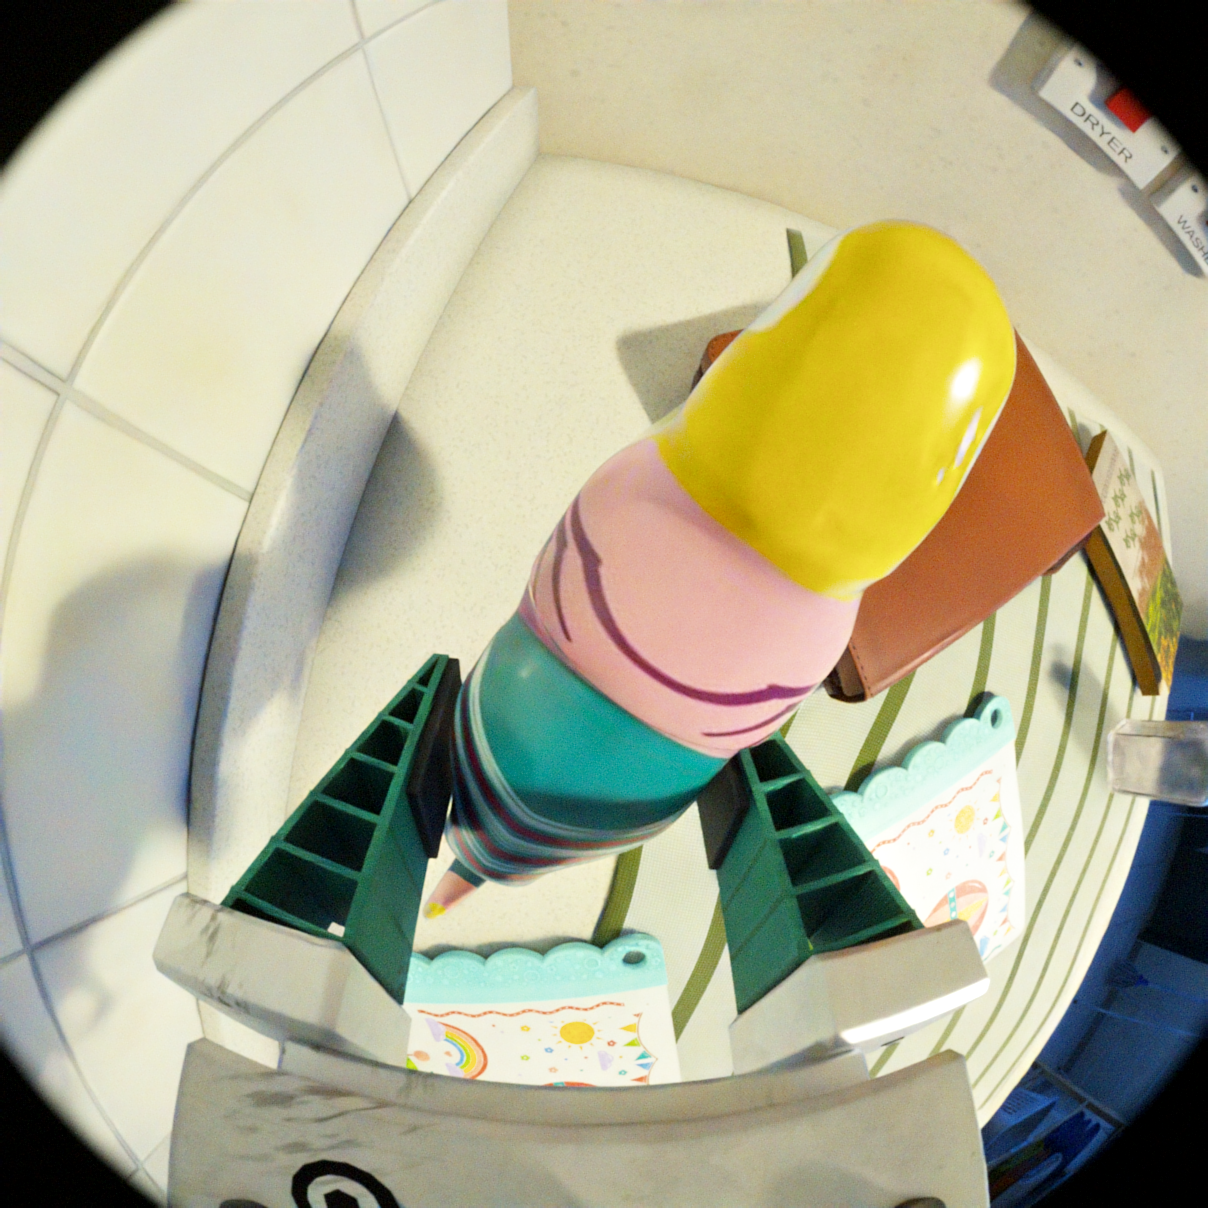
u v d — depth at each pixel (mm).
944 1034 192
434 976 184
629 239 234
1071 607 224
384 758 77
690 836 202
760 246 238
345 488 194
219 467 130
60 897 65
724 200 242
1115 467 216
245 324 116
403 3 72
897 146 161
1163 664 193
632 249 233
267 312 124
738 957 63
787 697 59
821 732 209
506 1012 185
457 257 211
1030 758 213
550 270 230
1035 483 189
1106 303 167
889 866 201
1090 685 220
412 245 167
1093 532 211
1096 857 208
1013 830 205
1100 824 210
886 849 201
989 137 119
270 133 77
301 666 193
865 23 87
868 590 178
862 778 208
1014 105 86
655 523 54
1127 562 202
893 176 184
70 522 74
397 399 214
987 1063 187
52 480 64
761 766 83
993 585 181
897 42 90
